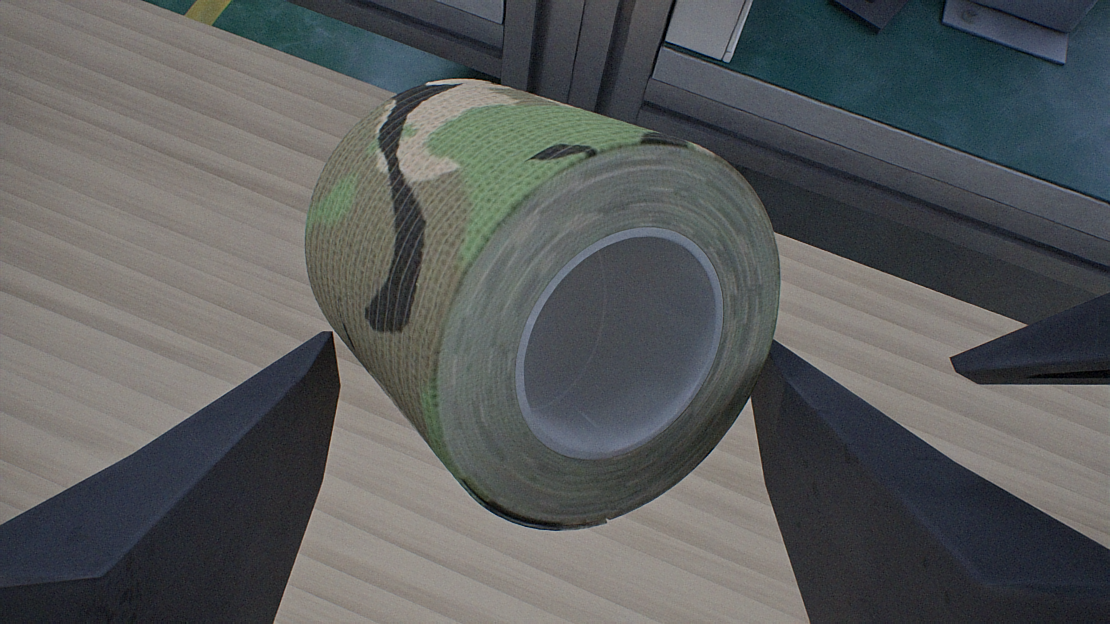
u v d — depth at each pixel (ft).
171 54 1.403
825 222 1.959
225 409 0.330
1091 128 1.366
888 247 1.955
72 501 0.270
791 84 1.340
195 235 1.256
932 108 1.349
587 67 1.450
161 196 1.280
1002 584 0.235
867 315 1.317
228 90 1.382
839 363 1.273
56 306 1.183
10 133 1.302
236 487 0.309
